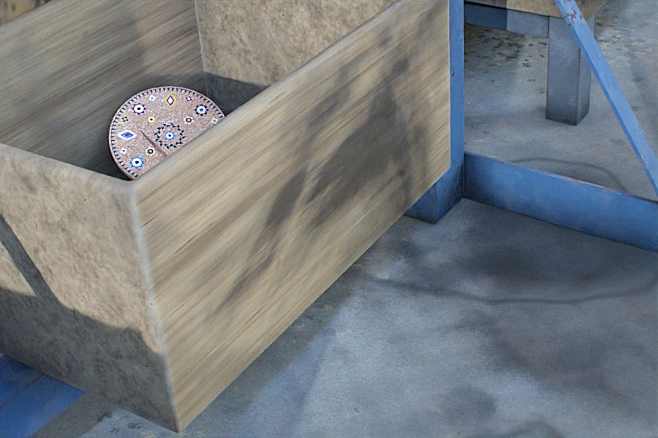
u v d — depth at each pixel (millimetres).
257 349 682
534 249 1015
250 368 892
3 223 621
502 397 841
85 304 614
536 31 1198
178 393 617
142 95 886
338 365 888
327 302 964
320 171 696
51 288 626
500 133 1219
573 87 1199
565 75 1198
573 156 1163
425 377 868
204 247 605
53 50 800
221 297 632
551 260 997
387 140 768
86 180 557
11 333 682
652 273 969
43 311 645
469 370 872
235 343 658
